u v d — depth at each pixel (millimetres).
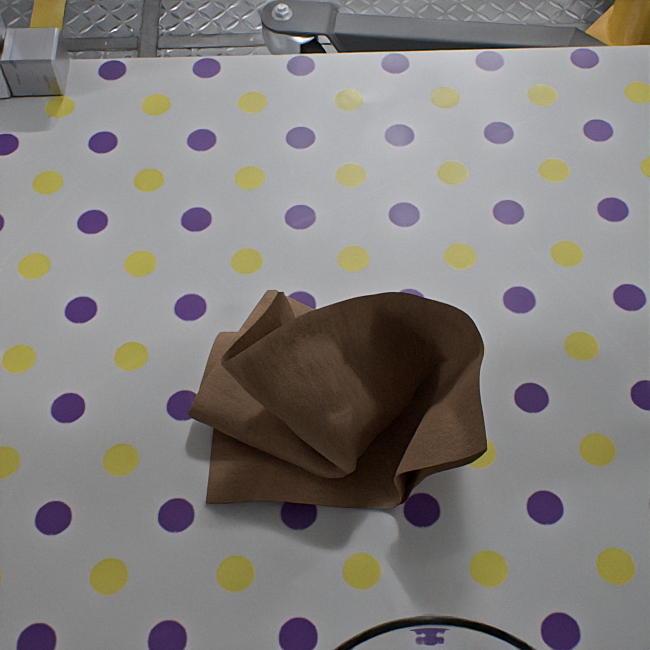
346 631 440
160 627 442
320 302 524
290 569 454
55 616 446
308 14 1529
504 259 535
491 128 580
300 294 527
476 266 533
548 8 1678
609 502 466
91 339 516
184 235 547
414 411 487
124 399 498
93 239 547
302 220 551
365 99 594
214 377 484
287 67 608
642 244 538
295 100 594
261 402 460
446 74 602
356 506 467
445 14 1676
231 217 553
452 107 589
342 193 559
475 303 522
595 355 505
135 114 592
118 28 1675
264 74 605
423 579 450
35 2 1708
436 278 530
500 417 489
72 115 592
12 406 498
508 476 474
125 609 447
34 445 487
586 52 609
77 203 560
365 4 1692
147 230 549
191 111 592
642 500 467
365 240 543
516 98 592
